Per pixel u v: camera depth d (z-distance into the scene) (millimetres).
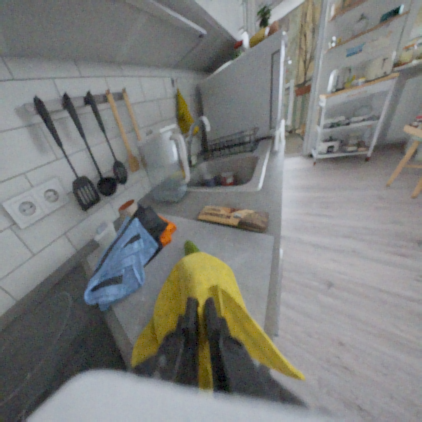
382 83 1234
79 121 417
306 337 683
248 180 705
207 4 464
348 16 1376
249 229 289
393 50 1284
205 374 134
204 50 737
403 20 1180
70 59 404
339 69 1443
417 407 427
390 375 497
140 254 301
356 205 1155
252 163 657
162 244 325
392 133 1457
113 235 423
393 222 923
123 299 266
